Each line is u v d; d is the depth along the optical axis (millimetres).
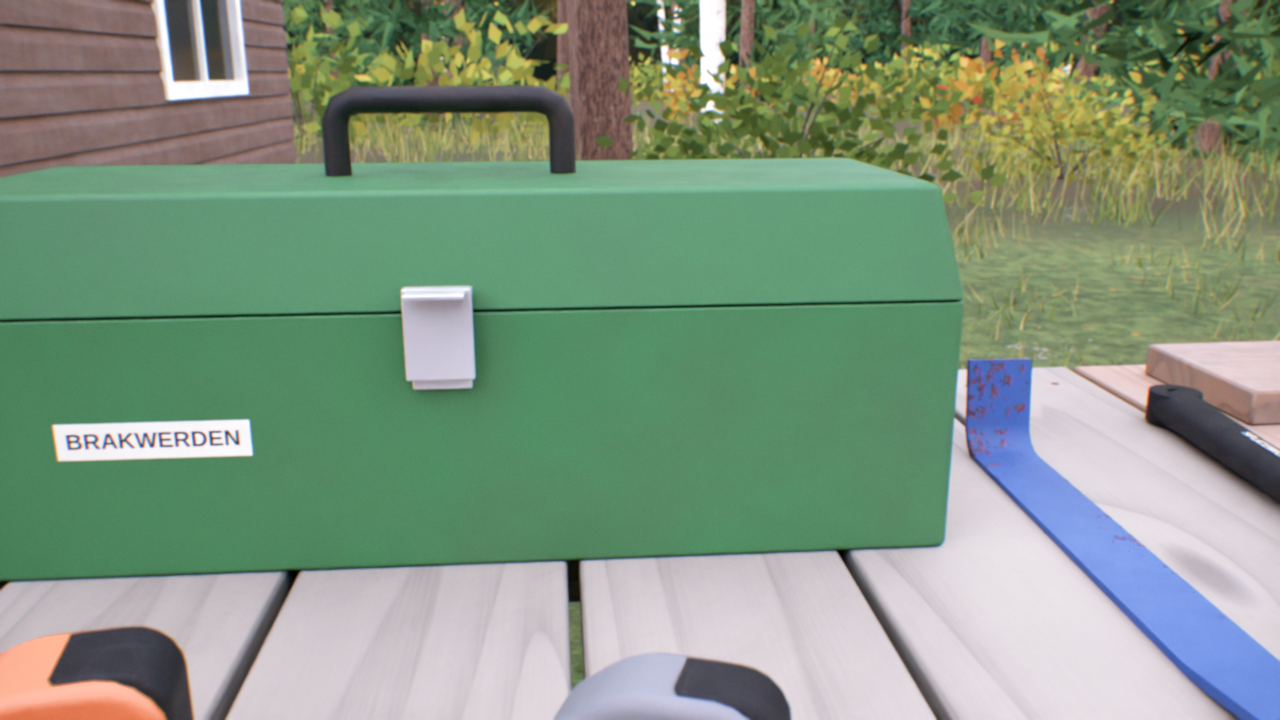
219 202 489
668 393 518
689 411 521
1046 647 457
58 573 519
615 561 539
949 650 455
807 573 525
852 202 510
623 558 542
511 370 509
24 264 484
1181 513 594
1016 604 493
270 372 500
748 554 546
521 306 501
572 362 510
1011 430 685
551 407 515
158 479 510
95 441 503
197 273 490
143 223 487
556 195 500
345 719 408
